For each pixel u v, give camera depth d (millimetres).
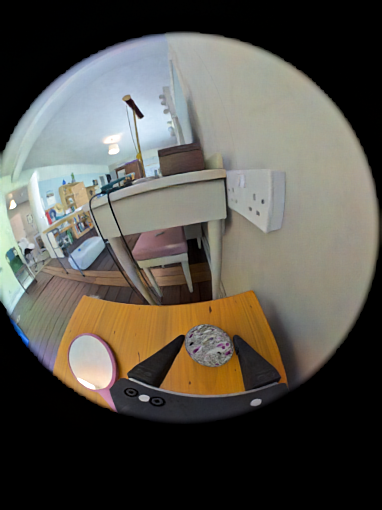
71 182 2114
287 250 117
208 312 136
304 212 80
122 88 565
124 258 373
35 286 579
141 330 117
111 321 125
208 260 968
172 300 703
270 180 100
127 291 805
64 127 626
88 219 3040
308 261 75
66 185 2003
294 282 96
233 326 106
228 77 67
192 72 146
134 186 253
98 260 1288
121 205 284
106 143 2229
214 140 304
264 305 167
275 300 134
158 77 543
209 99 192
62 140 896
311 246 72
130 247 1501
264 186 113
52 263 1291
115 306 156
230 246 393
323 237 54
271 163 116
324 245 52
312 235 70
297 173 76
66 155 1512
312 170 52
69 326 84
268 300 156
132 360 68
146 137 2874
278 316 113
